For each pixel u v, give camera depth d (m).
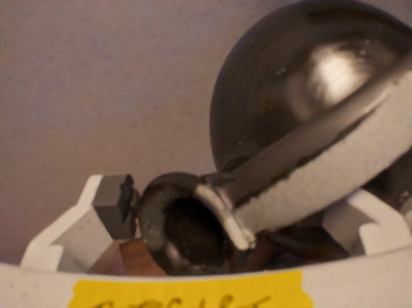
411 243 0.057
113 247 0.446
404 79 0.059
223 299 0.051
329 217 0.086
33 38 0.164
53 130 0.231
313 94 0.110
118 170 0.301
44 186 0.281
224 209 0.082
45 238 0.080
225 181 0.082
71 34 0.174
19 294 0.055
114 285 0.056
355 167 0.062
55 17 0.160
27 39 0.163
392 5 0.230
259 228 0.078
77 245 0.087
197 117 0.278
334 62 0.109
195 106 0.266
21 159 0.241
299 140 0.067
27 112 0.207
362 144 0.061
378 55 0.105
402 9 0.237
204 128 0.293
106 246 0.098
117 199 0.092
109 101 0.230
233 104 0.128
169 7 0.184
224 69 0.140
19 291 0.056
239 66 0.130
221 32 0.212
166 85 0.237
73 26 0.170
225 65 0.140
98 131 0.250
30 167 0.253
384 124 0.060
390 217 0.065
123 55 0.202
